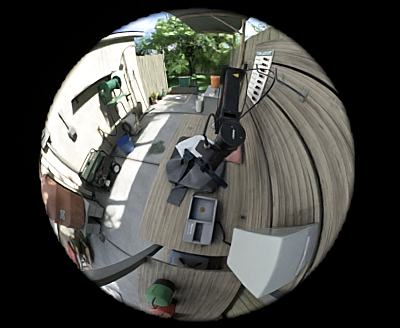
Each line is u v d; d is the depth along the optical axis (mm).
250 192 328
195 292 131
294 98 110
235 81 227
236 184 447
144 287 111
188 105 2450
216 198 414
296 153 133
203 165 261
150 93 2322
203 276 185
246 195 418
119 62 694
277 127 203
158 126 1950
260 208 235
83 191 825
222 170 464
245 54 521
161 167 488
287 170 159
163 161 506
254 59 238
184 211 383
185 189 429
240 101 932
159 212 375
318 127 63
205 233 310
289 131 154
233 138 196
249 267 60
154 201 399
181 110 2295
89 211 677
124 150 1456
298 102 101
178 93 3034
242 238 113
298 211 97
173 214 374
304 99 78
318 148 70
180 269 202
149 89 2189
